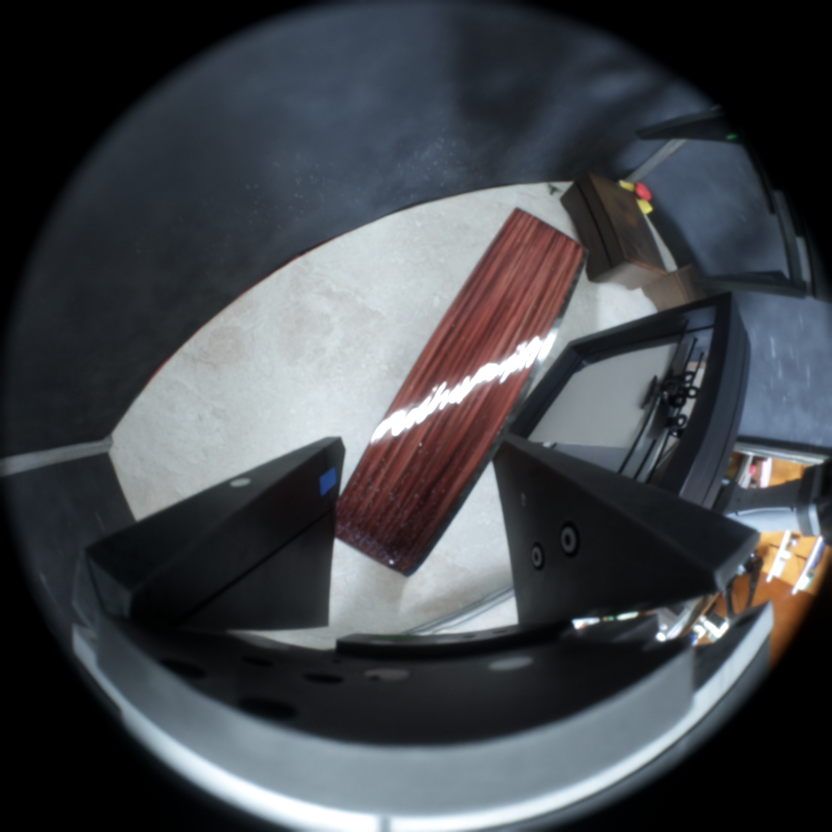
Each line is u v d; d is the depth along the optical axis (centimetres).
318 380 28.9
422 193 26.8
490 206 29.3
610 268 25.8
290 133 10.1
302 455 7.2
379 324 29.1
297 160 13.4
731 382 7.6
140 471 26.5
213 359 27.3
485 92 10.4
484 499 31.5
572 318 31.2
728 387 7.5
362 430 29.7
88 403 15.5
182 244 13.4
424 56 5.6
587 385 22.4
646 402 13.1
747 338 7.9
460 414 9.0
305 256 27.7
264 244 22.0
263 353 28.0
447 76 8.2
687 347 13.2
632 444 12.9
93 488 18.7
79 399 13.3
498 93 10.5
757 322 18.0
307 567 5.9
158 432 26.7
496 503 31.7
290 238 23.8
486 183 28.0
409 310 29.3
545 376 30.6
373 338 29.2
